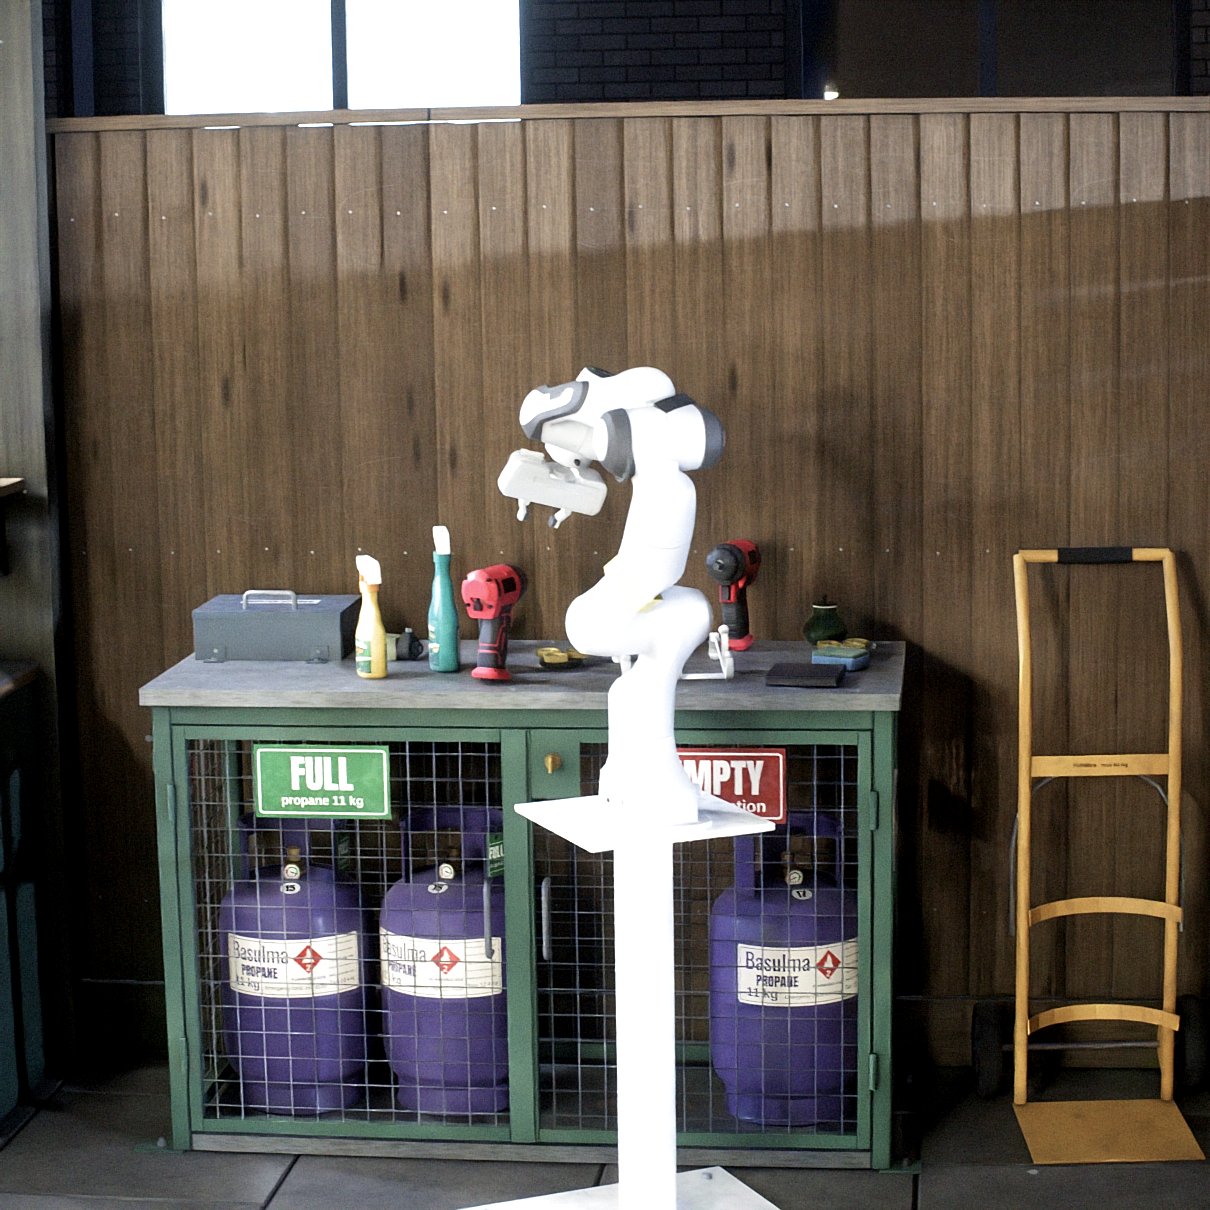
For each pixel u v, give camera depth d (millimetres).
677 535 4679
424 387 5877
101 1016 6159
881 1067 5312
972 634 5805
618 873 4884
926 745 5852
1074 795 5830
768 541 5838
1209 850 5821
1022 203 5667
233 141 5850
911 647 5833
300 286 5871
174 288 5908
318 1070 5580
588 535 5874
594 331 5813
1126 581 5752
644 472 4669
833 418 5777
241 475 5952
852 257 5729
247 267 5878
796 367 5775
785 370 5776
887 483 5785
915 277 5723
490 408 5860
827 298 5742
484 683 5357
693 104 5709
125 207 5894
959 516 5781
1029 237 5676
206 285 5895
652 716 4817
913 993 5940
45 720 5939
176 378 5935
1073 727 5809
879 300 5731
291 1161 5457
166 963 5455
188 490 5969
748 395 5795
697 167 5740
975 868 5876
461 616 5935
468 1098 5592
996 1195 5197
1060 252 5679
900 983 5937
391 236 5834
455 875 5622
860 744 5225
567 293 5813
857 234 5722
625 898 4876
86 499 5997
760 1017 5336
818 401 5784
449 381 5864
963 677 5830
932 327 5727
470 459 5887
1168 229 5647
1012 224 5682
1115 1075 5868
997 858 5872
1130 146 5625
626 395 4747
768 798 5262
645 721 4815
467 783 5986
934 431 5757
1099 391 5708
